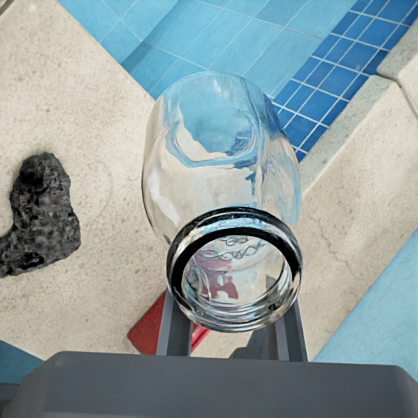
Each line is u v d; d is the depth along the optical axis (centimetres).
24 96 60.3
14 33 57.4
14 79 59.1
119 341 79.5
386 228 102.7
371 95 91.1
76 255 70.8
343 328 106.6
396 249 106.8
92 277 73.2
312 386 17.2
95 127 65.9
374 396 16.9
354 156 91.1
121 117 67.2
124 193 71.2
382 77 93.6
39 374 17.8
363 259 102.4
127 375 17.3
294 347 20.2
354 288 104.2
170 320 21.3
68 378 17.1
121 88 65.8
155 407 16.4
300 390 17.0
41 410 16.2
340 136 90.4
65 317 73.3
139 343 77.7
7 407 17.8
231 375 17.4
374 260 104.3
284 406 16.6
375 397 16.9
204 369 17.6
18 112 60.5
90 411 16.2
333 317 104.1
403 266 106.6
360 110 90.8
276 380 17.3
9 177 62.6
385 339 101.9
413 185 102.3
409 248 107.6
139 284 77.7
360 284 104.8
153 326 78.1
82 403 16.4
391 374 17.6
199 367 17.6
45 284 69.9
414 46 91.5
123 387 16.9
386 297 105.4
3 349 147.0
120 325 78.5
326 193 90.8
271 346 22.2
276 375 17.5
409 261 106.5
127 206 72.1
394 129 93.9
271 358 22.0
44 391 16.8
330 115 96.0
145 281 78.0
